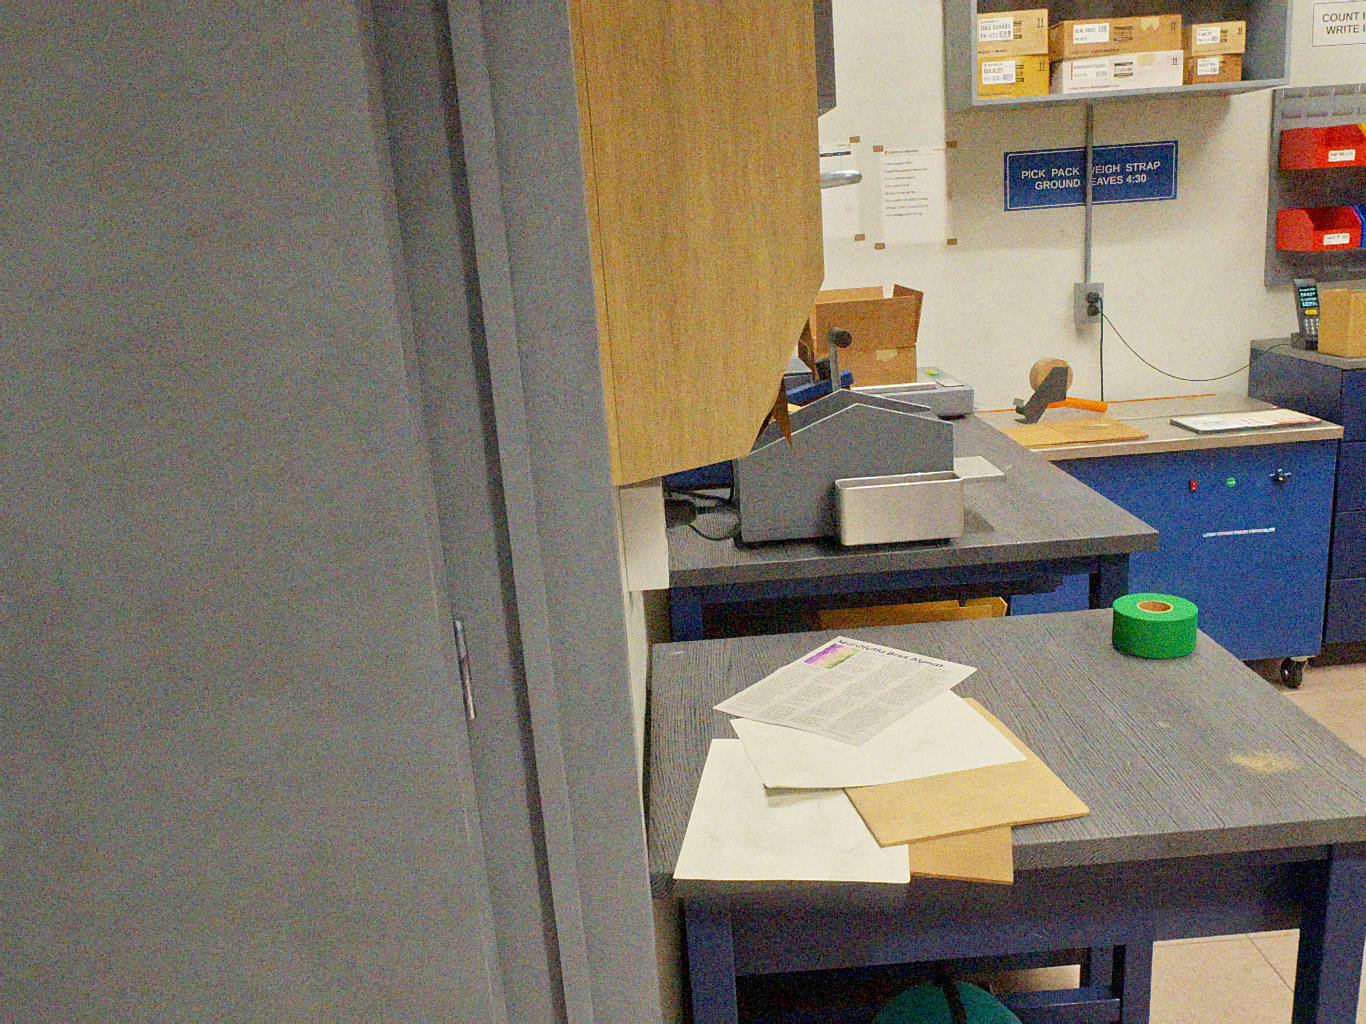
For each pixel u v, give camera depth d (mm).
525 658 920
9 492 849
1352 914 1100
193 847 926
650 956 1008
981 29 2925
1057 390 3126
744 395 1038
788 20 956
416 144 827
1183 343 3382
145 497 849
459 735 909
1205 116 3215
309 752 901
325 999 962
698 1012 1115
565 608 922
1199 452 2841
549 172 834
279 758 903
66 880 937
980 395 3412
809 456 1631
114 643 880
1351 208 3121
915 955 1170
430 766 902
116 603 871
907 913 1156
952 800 1108
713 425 1045
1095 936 1168
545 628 913
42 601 872
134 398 829
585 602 921
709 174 987
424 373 871
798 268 1010
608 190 989
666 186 989
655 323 1020
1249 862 1089
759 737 1285
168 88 772
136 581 866
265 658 881
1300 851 1087
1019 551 1607
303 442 835
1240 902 1161
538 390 876
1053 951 1820
